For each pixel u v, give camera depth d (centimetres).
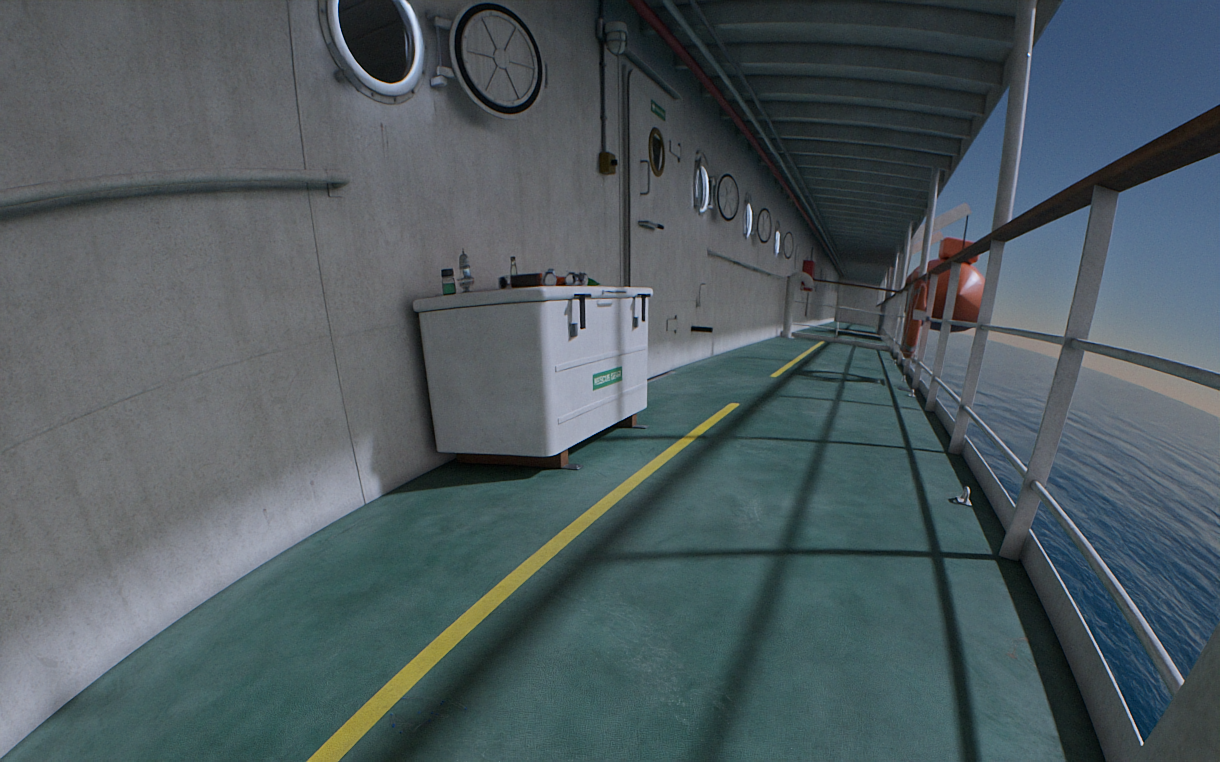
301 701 94.5
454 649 104.2
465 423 175.4
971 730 85.7
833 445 220.7
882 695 92.4
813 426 248.5
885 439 238.8
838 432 241.9
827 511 157.0
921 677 96.3
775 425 245.0
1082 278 85.0
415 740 86.3
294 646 108.0
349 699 94.4
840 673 97.0
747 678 95.9
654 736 85.8
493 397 165.6
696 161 312.5
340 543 146.5
